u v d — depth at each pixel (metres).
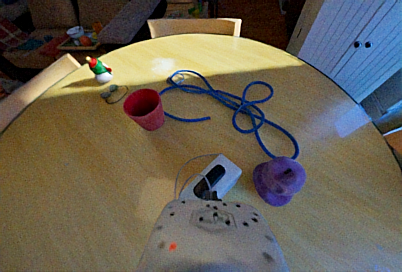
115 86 0.603
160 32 0.856
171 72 0.639
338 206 0.336
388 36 0.814
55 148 0.493
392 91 1.094
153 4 1.373
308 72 0.560
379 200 0.335
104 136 0.499
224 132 0.463
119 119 0.531
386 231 0.306
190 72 0.611
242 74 0.589
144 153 0.452
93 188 0.412
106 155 0.461
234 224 0.125
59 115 0.571
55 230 0.367
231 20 0.731
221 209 0.149
